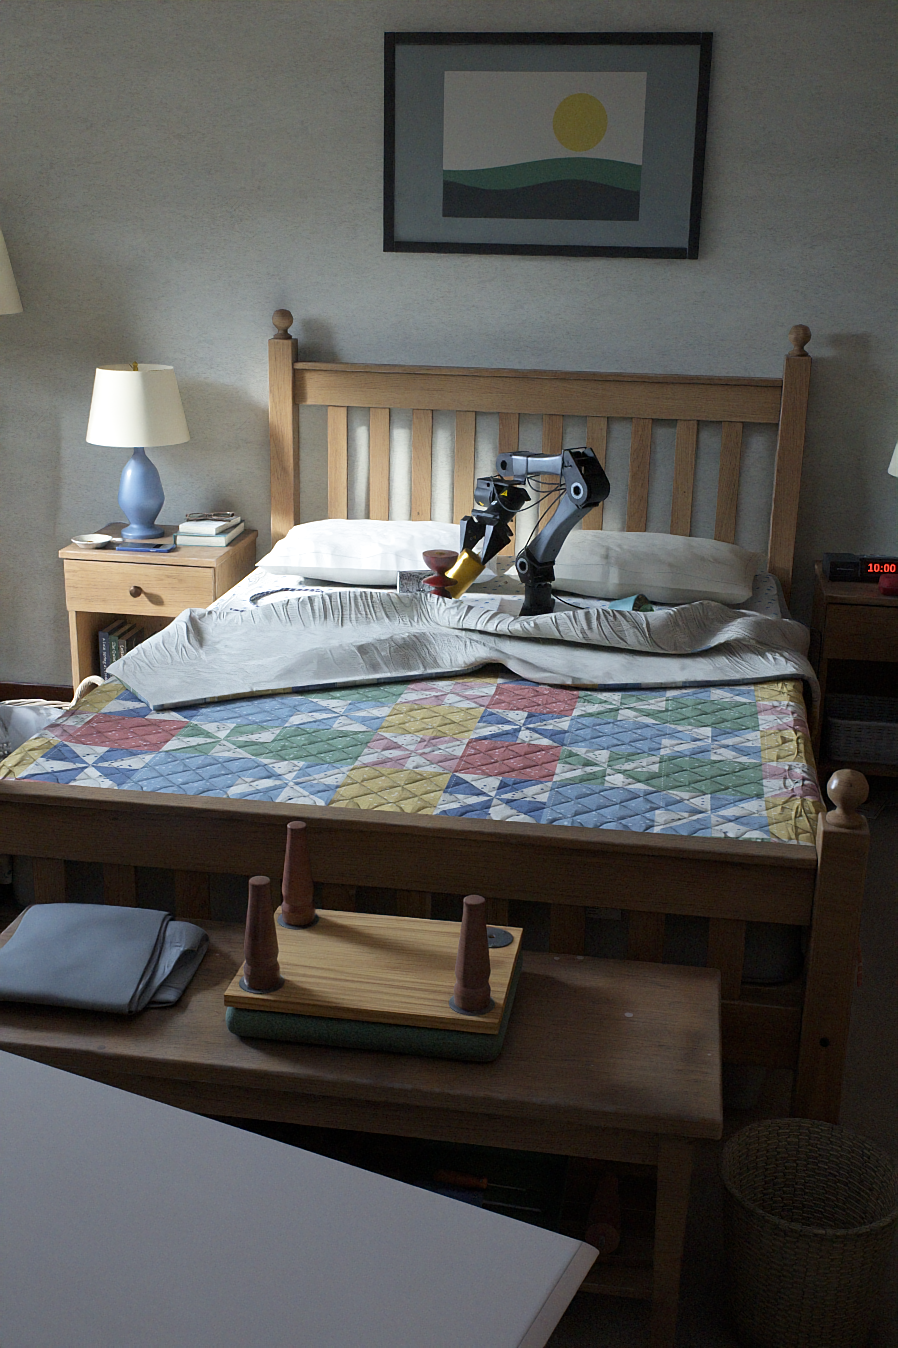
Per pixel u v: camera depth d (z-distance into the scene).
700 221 3.947
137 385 4.069
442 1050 1.962
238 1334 1.079
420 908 2.363
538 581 3.557
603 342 4.103
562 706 2.923
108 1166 1.263
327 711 2.868
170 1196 1.226
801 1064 2.302
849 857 2.191
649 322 4.067
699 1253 2.308
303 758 2.623
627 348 4.097
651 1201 2.191
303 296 4.202
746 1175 2.189
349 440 4.301
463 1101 1.909
